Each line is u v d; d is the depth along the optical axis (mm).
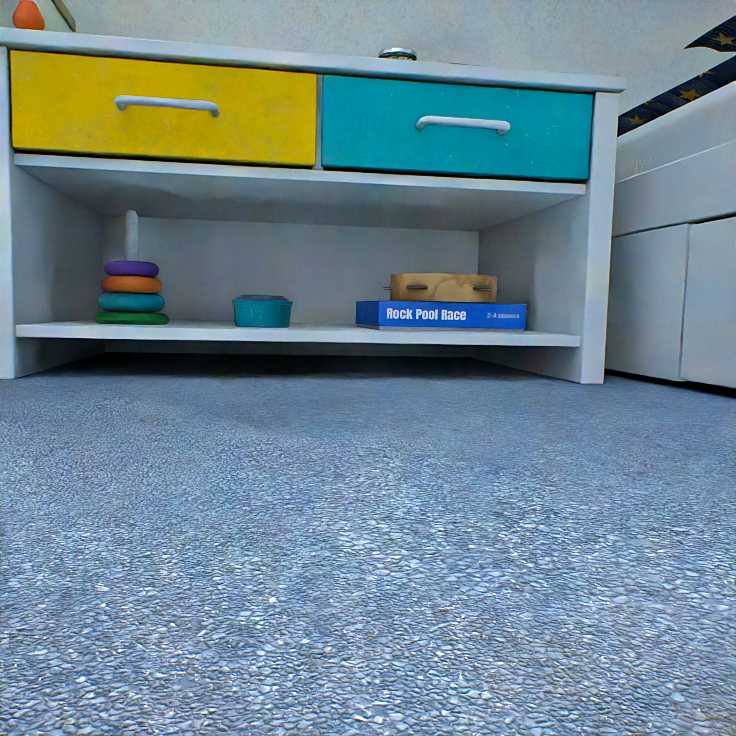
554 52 1736
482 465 522
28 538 338
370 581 294
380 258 1669
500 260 1545
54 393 875
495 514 396
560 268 1235
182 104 984
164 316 1210
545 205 1269
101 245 1565
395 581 295
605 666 228
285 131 1046
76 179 1120
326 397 899
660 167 1154
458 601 276
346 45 1661
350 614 262
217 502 407
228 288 1623
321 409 791
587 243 1134
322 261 1649
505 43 1716
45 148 1000
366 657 230
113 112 1008
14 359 1021
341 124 1057
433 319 1219
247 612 262
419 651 235
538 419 756
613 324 1305
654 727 195
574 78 1091
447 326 1225
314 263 1647
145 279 1181
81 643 235
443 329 1227
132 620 253
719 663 232
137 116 1013
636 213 1226
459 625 255
